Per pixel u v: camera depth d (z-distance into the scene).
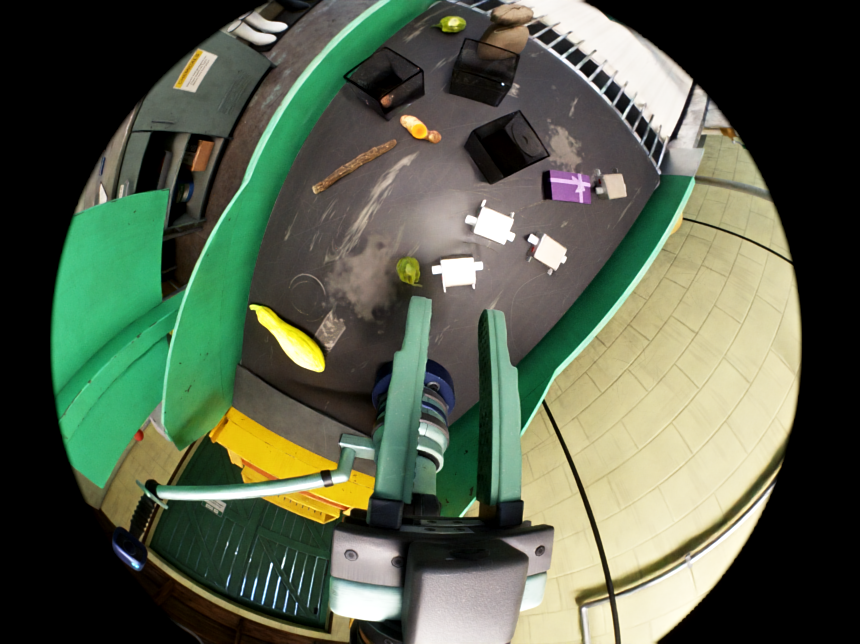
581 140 0.218
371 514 0.062
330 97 0.199
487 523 0.075
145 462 0.916
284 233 0.323
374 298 0.391
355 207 0.308
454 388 0.499
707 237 0.476
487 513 0.075
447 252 0.348
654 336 0.788
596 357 1.123
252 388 0.503
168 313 0.206
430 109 0.219
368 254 0.350
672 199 0.193
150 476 0.879
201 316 0.260
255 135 0.741
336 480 0.305
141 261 0.124
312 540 1.991
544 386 0.378
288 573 1.426
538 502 0.960
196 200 0.823
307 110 0.189
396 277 0.371
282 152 0.224
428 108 0.218
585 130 0.204
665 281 0.781
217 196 0.921
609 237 0.307
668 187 0.199
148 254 0.134
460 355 0.452
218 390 0.411
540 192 0.284
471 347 0.442
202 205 0.865
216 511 1.397
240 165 0.839
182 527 0.899
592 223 0.299
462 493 0.404
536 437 1.253
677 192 0.178
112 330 0.096
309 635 0.724
